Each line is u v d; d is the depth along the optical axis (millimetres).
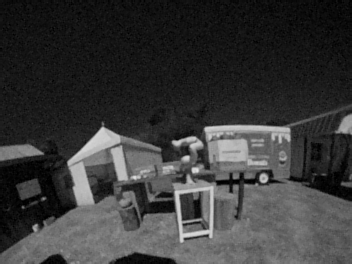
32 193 3108
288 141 2439
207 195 1815
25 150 3999
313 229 930
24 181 2778
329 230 751
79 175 4618
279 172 3049
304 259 680
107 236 2148
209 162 1675
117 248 1746
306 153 2450
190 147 1081
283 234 1141
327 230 772
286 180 3565
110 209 3807
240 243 1305
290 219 1347
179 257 1365
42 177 3507
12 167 2271
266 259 939
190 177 1417
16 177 2463
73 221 3390
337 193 1403
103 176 9961
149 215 2747
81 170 4475
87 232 2450
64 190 5377
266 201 2193
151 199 3989
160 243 1701
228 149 1376
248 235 1391
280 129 2397
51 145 18482
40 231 3093
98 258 1564
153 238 1853
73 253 1737
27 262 1503
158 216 2605
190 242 1581
